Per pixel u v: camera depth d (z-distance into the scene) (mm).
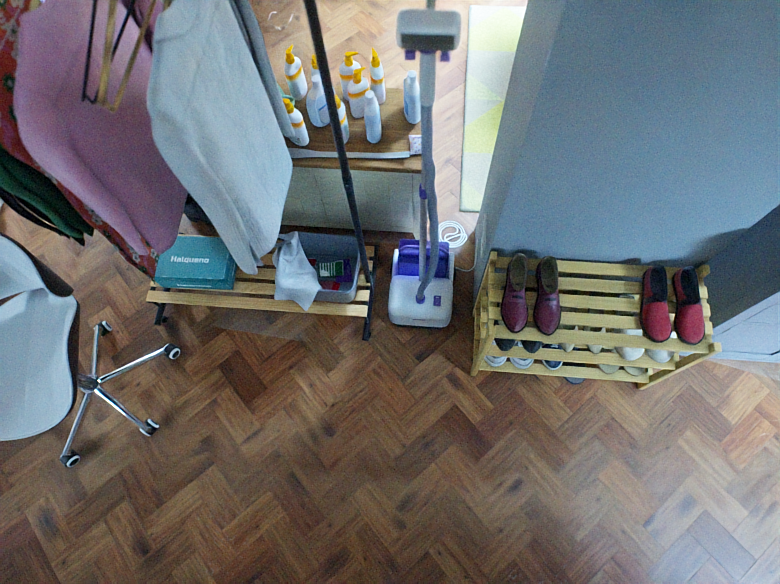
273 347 2256
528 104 1187
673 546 1917
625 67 1001
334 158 1937
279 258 2039
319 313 2132
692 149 1202
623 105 1093
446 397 2149
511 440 2076
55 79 1017
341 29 2945
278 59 2877
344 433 2109
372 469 2054
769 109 1069
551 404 2124
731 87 1024
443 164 2580
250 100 1337
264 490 2038
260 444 2105
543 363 2189
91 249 2469
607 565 1901
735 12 876
